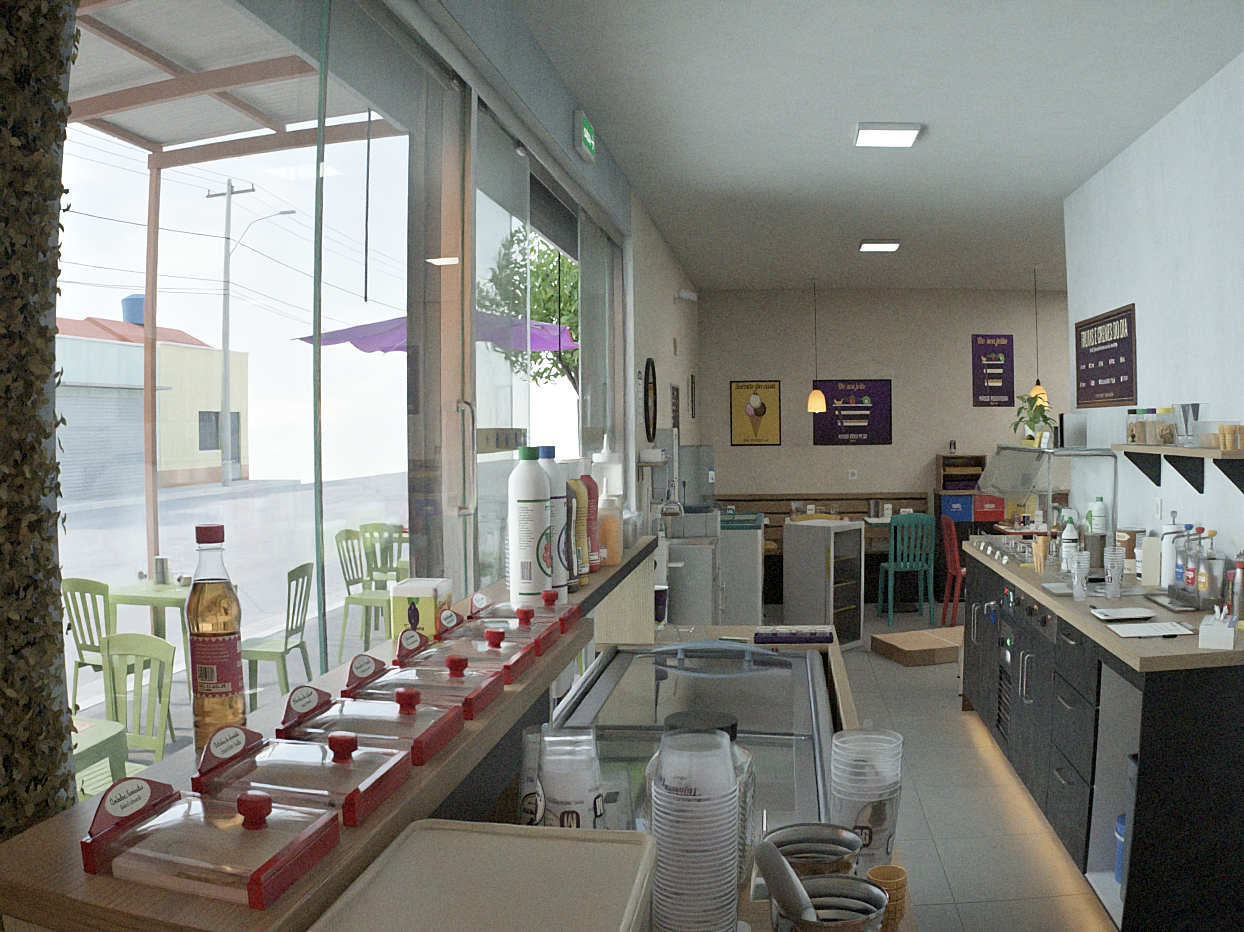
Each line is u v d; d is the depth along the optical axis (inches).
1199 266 156.41
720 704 133.71
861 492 426.48
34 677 40.46
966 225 283.09
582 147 173.76
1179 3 117.78
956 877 152.35
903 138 191.75
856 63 155.21
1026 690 179.52
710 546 262.01
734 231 300.81
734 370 432.66
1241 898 113.40
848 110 180.37
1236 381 142.80
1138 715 134.79
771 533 428.95
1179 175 162.74
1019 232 289.55
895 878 50.09
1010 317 415.56
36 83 41.80
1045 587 167.36
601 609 138.56
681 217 280.29
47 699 41.62
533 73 144.44
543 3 132.43
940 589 404.75
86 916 27.21
